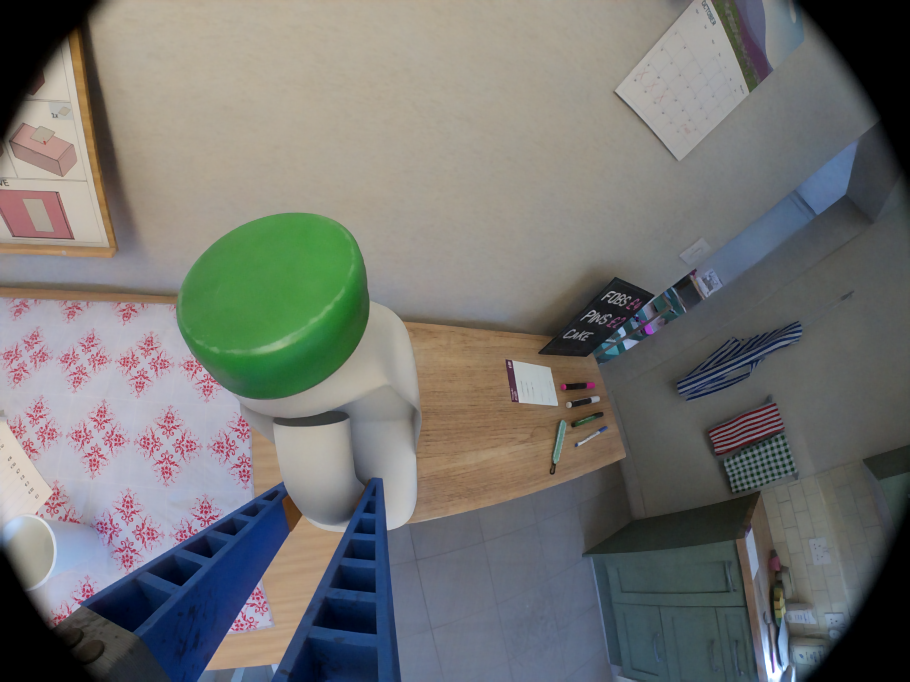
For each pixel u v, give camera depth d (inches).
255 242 2.16
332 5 6.38
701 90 9.86
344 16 6.88
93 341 11.78
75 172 6.12
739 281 47.17
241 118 9.29
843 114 8.67
